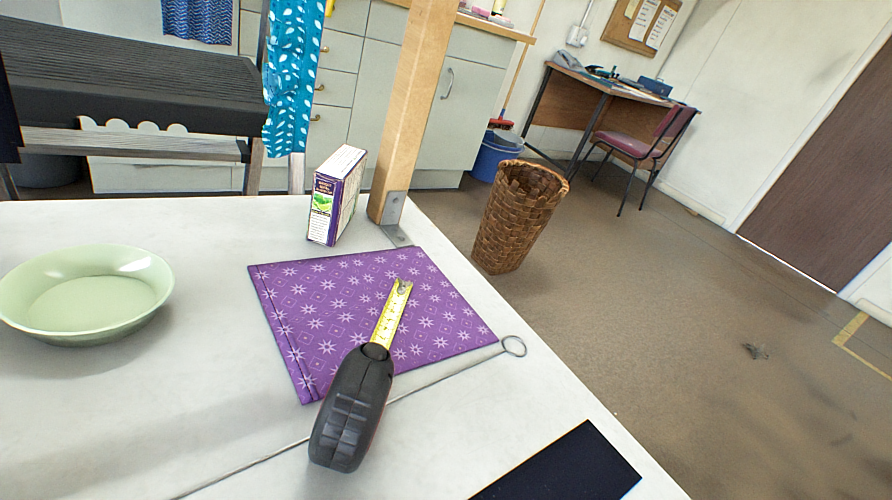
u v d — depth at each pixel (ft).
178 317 0.928
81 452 0.667
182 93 2.126
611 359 5.320
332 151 6.104
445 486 0.798
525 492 0.833
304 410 0.838
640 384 5.090
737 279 8.808
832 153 9.692
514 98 9.951
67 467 0.645
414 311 1.166
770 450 4.824
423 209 7.136
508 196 5.288
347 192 1.269
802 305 8.709
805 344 7.289
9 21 2.229
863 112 9.222
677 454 4.352
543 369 1.142
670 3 10.890
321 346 0.971
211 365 0.857
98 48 2.280
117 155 2.957
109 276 0.948
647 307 6.688
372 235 1.431
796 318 8.078
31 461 0.638
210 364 0.858
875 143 9.125
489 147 8.512
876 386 6.821
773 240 10.755
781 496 4.309
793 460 4.803
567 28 9.553
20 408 0.691
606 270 7.323
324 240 1.284
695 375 5.578
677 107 8.492
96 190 4.951
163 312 0.927
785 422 5.332
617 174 12.898
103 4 3.904
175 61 2.473
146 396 0.768
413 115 1.296
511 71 9.411
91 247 0.927
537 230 5.675
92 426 0.701
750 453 4.686
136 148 2.994
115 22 4.022
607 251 7.992
